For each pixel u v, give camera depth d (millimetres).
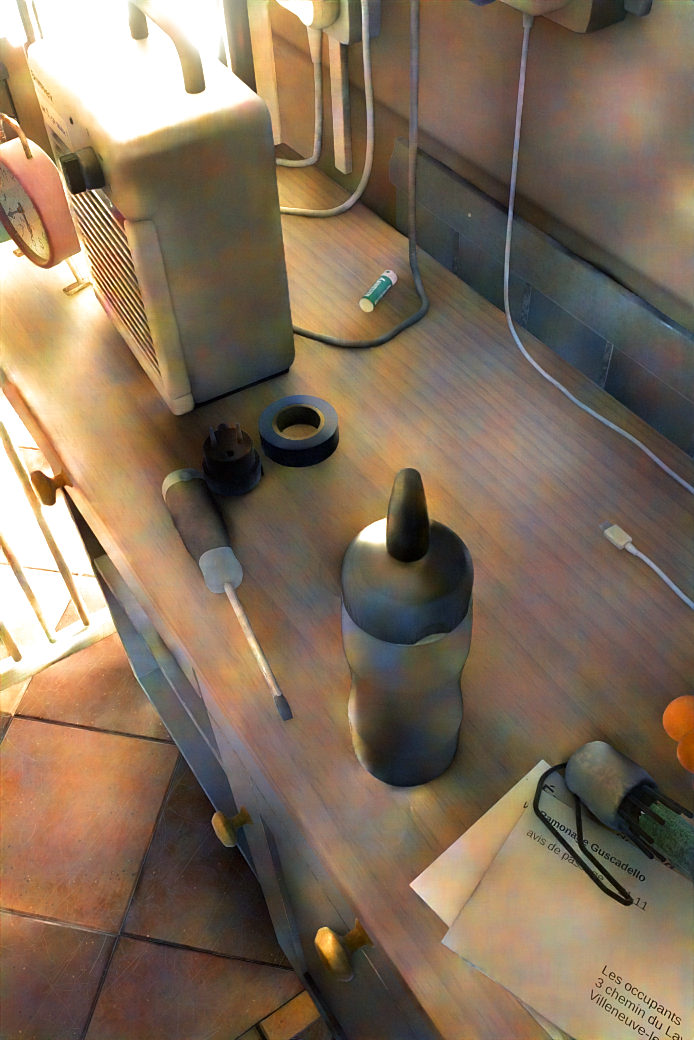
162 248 650
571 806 545
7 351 835
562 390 772
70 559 1794
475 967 488
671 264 679
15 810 1474
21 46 1853
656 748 569
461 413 762
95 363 820
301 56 980
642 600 638
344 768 568
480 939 496
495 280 852
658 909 502
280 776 566
